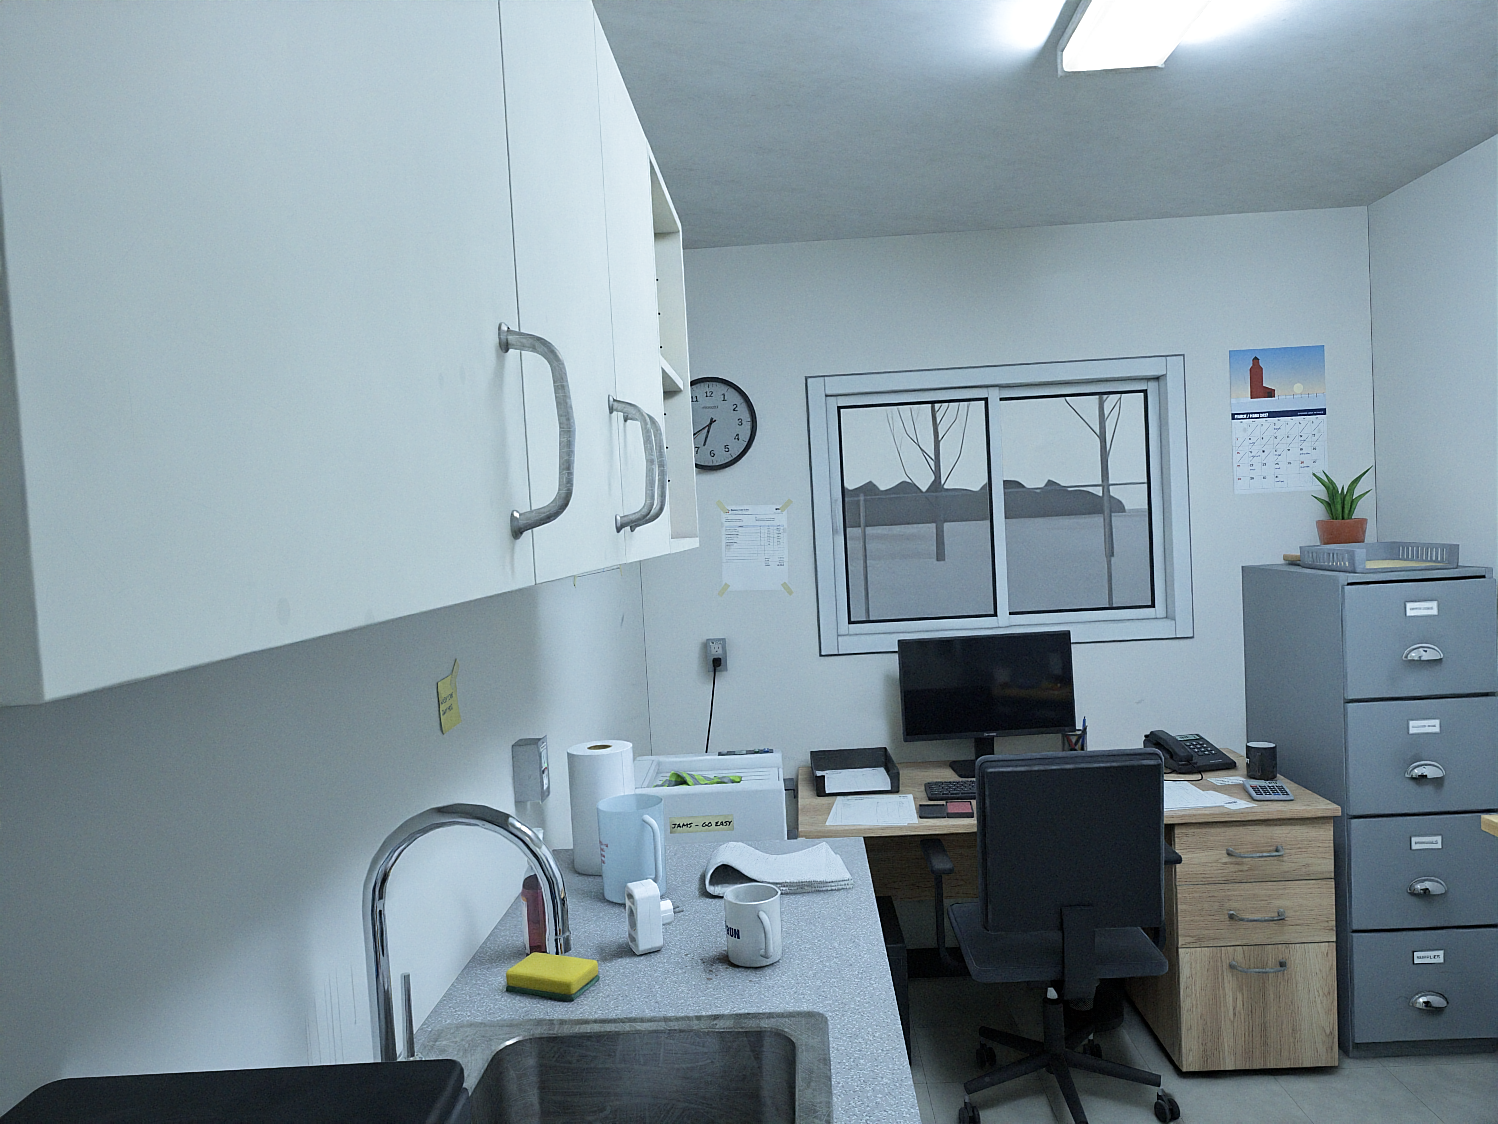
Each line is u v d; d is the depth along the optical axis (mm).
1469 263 2751
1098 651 3323
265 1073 580
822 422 3306
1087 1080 2732
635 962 1487
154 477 310
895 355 3302
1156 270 3255
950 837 3209
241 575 356
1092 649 3323
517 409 727
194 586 328
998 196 2932
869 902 1670
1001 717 3166
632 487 1219
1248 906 2662
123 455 296
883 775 3183
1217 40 2002
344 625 434
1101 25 1782
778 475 3337
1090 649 3324
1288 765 3029
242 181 370
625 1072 1276
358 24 481
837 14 1822
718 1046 1272
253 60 382
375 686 1252
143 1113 544
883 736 3366
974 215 3107
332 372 435
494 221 693
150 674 304
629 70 2000
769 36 1891
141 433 305
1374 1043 2744
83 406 280
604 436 1055
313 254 423
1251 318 3250
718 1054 1271
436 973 1400
